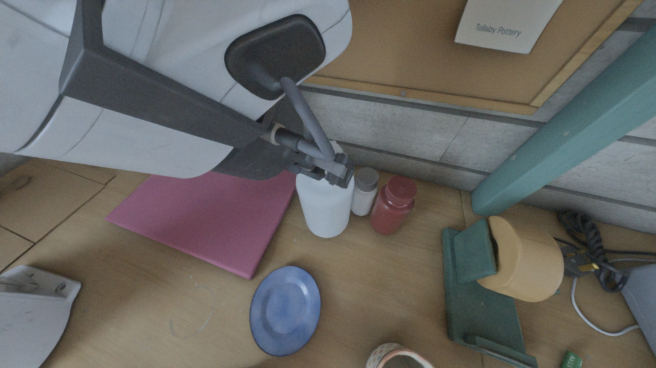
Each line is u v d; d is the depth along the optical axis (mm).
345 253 354
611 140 219
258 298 306
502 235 250
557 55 215
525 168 290
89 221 406
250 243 355
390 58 271
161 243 374
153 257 358
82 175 481
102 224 401
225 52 53
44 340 273
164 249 366
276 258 352
